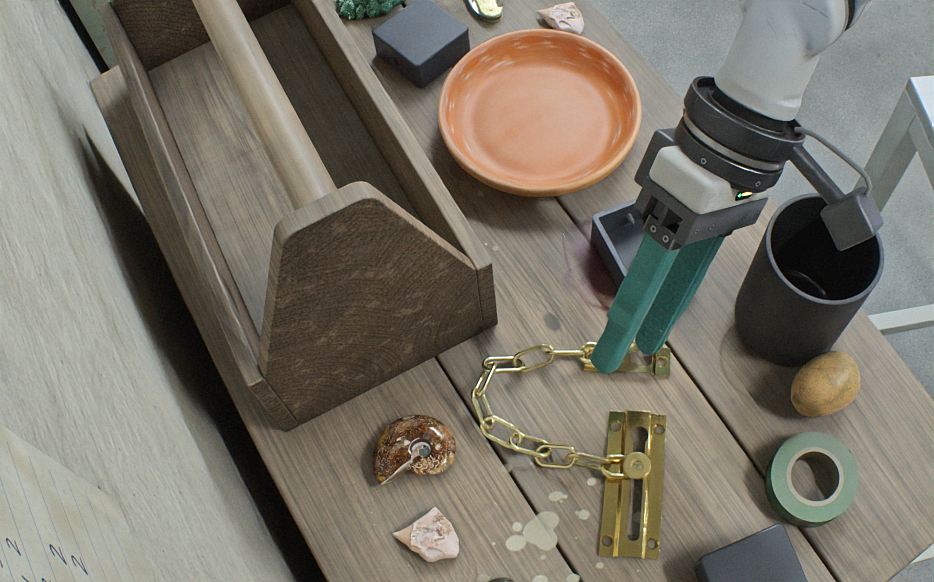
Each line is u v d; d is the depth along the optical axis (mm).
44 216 465
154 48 760
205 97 757
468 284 576
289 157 472
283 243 440
